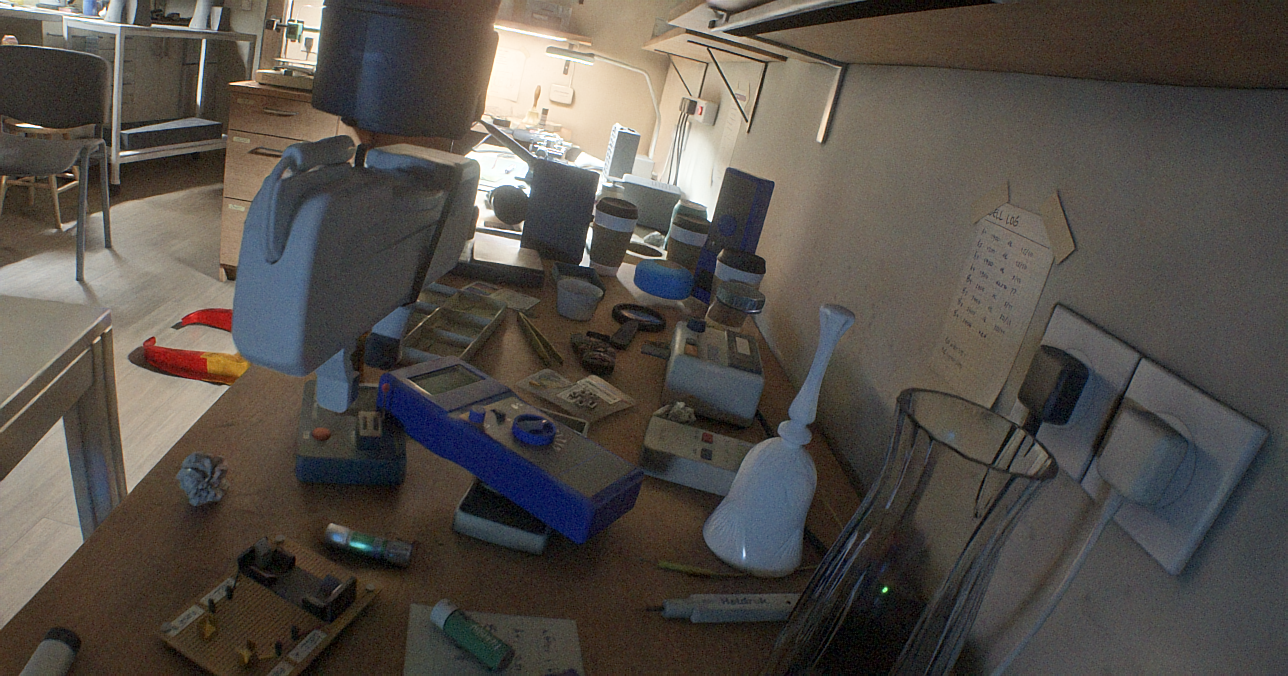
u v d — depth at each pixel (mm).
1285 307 253
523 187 1619
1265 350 260
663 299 1007
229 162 2373
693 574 456
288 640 312
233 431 471
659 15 2727
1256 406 260
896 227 665
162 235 2882
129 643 287
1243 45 230
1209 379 287
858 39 606
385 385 473
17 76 2211
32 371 419
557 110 2869
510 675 341
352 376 339
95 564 322
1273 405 252
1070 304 401
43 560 1136
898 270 648
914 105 658
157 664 282
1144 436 290
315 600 332
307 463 435
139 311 2172
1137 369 327
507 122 2429
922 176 625
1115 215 368
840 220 810
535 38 2747
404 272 351
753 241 940
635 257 1183
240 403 506
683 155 2030
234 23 4794
